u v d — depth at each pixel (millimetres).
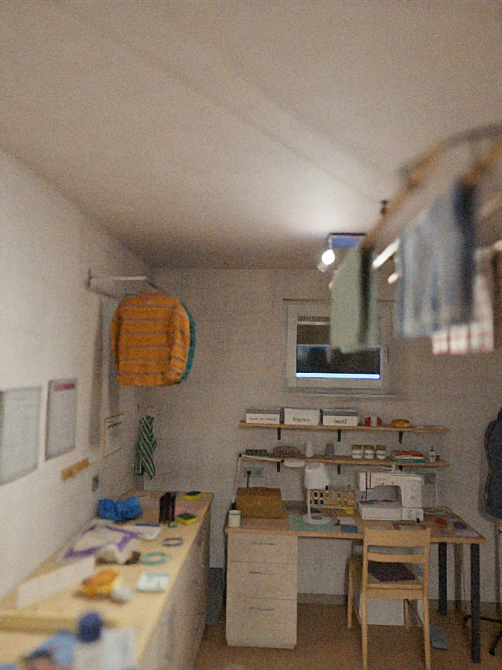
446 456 3410
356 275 1386
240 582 2818
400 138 1483
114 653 1342
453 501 3387
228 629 2804
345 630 3046
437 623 3154
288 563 2812
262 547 2825
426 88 1214
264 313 3543
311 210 2190
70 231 2170
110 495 2778
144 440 3257
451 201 1031
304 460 3270
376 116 1355
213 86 1226
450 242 1026
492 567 3345
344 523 2958
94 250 2462
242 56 1104
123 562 1953
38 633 1453
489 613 3297
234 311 3555
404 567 2943
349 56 1095
